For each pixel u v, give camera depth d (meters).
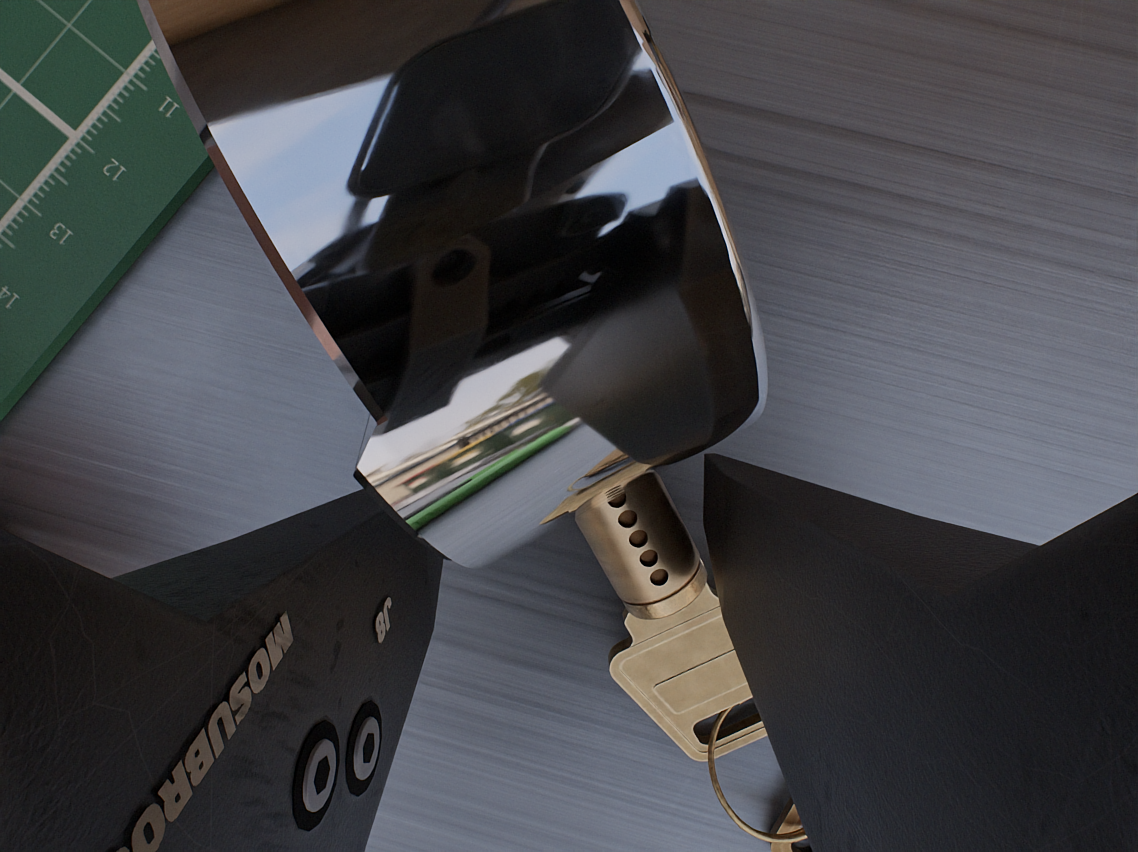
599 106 0.054
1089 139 0.123
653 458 0.075
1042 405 0.121
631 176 0.056
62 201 0.127
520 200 0.055
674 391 0.067
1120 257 0.122
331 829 0.070
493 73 0.053
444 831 0.122
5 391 0.126
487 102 0.054
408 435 0.061
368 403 0.059
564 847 0.121
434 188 0.054
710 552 0.105
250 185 0.054
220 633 0.054
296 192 0.054
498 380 0.060
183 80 0.054
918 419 0.122
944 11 0.125
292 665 0.063
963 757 0.051
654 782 0.121
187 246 0.129
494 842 0.122
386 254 0.055
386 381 0.058
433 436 0.062
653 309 0.061
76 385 0.128
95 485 0.127
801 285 0.124
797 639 0.076
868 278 0.123
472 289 0.057
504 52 0.053
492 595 0.124
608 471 0.073
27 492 0.128
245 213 0.054
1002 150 0.124
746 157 0.125
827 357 0.123
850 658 0.066
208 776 0.052
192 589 0.059
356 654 0.075
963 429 0.122
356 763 0.075
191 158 0.126
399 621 0.086
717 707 0.115
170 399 0.128
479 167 0.054
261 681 0.058
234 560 0.066
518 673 0.123
